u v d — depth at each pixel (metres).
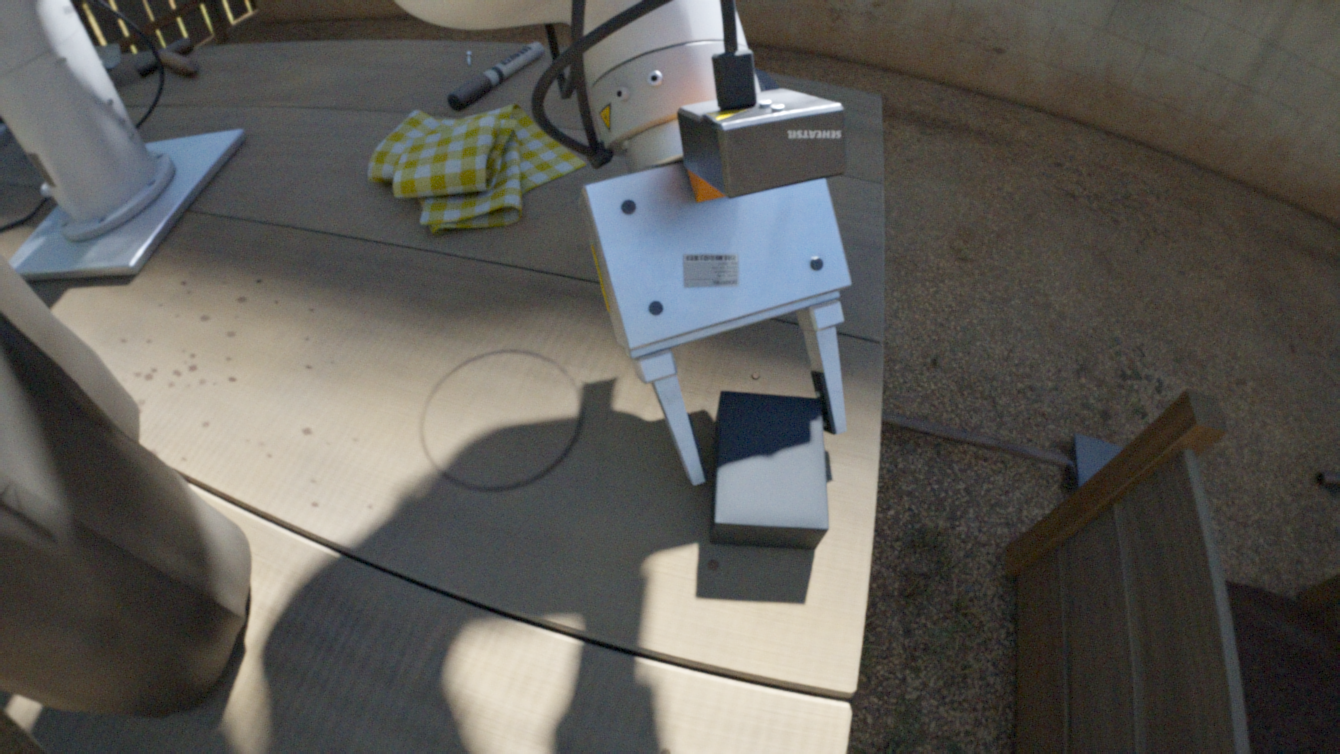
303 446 0.283
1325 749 0.532
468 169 0.392
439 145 0.406
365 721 0.205
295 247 0.380
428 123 0.438
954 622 0.994
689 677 0.228
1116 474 0.771
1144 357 1.433
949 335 1.440
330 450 0.283
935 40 2.278
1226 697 0.453
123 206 0.382
